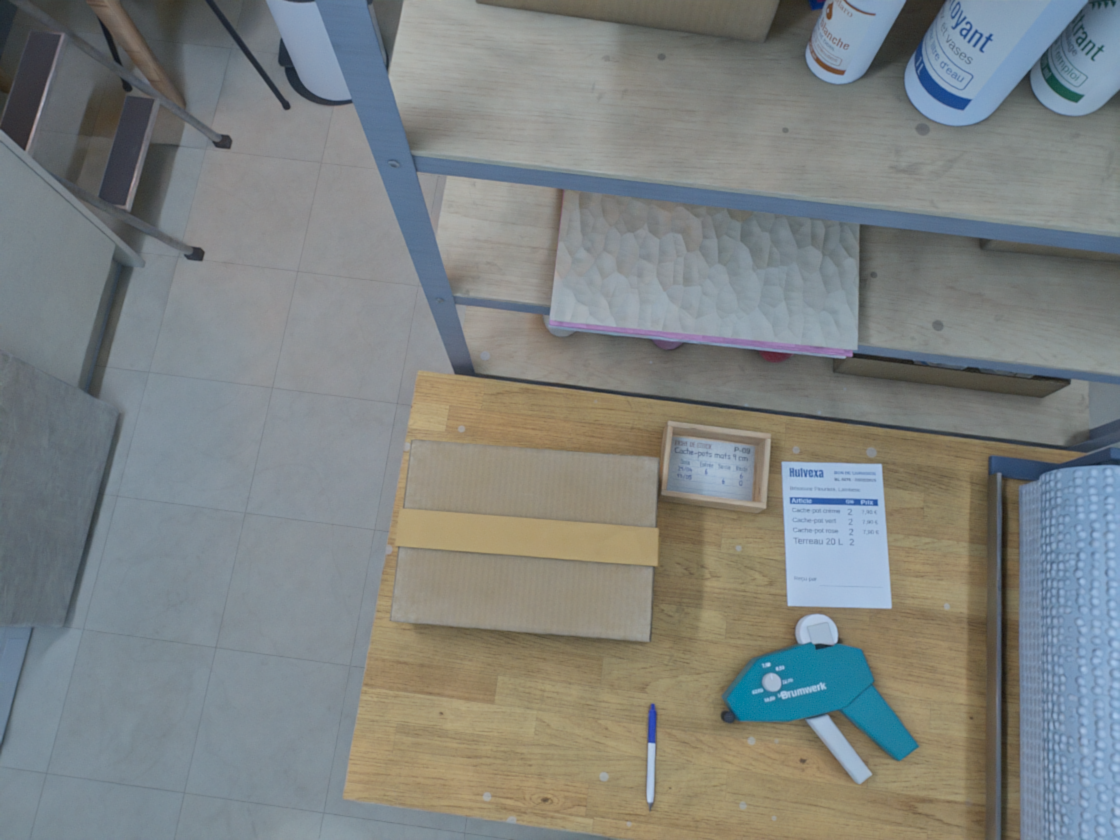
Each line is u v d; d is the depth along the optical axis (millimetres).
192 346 2222
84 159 2356
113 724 1997
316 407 2181
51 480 1888
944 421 1303
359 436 2163
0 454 1709
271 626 2050
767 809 1134
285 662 2029
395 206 808
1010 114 718
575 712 1164
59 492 1923
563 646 1185
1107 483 1047
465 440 1257
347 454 2151
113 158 2110
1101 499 1046
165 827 1942
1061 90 695
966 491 1236
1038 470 1231
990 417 1304
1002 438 1298
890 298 1010
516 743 1155
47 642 2042
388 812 1949
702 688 1171
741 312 974
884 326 1001
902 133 714
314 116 2386
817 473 1242
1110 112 719
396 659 1182
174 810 1951
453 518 1067
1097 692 997
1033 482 1239
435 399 1272
